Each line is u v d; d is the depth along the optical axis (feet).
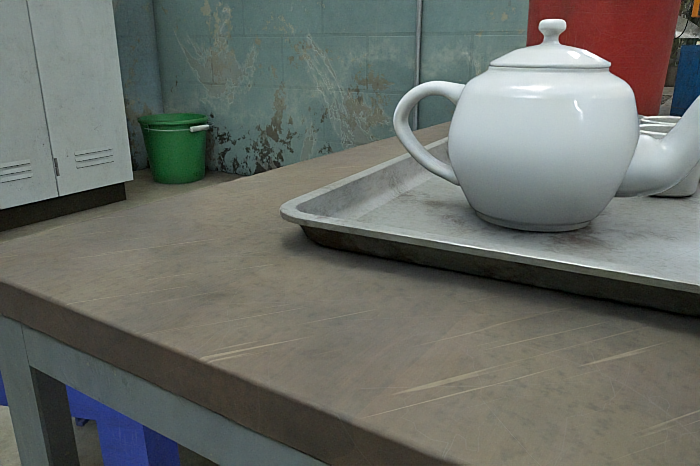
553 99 0.991
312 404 0.605
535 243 1.066
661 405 0.600
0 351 1.080
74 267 0.972
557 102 0.990
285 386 0.634
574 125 0.988
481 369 0.666
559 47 1.069
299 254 1.030
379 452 0.567
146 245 1.077
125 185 7.948
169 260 1.002
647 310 0.813
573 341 0.729
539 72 1.030
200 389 0.705
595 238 1.093
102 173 6.694
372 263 0.988
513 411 0.590
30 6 5.701
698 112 1.008
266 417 0.649
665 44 2.471
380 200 1.339
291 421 0.627
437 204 1.325
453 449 0.535
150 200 7.186
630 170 1.053
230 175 8.543
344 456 0.596
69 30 6.074
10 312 0.937
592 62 1.029
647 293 0.787
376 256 1.020
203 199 1.395
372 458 0.575
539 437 0.551
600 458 0.523
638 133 1.060
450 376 0.652
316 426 0.608
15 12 5.593
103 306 0.827
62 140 6.217
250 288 0.887
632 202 1.339
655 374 0.656
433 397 0.614
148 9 8.563
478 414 0.586
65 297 0.857
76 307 0.826
